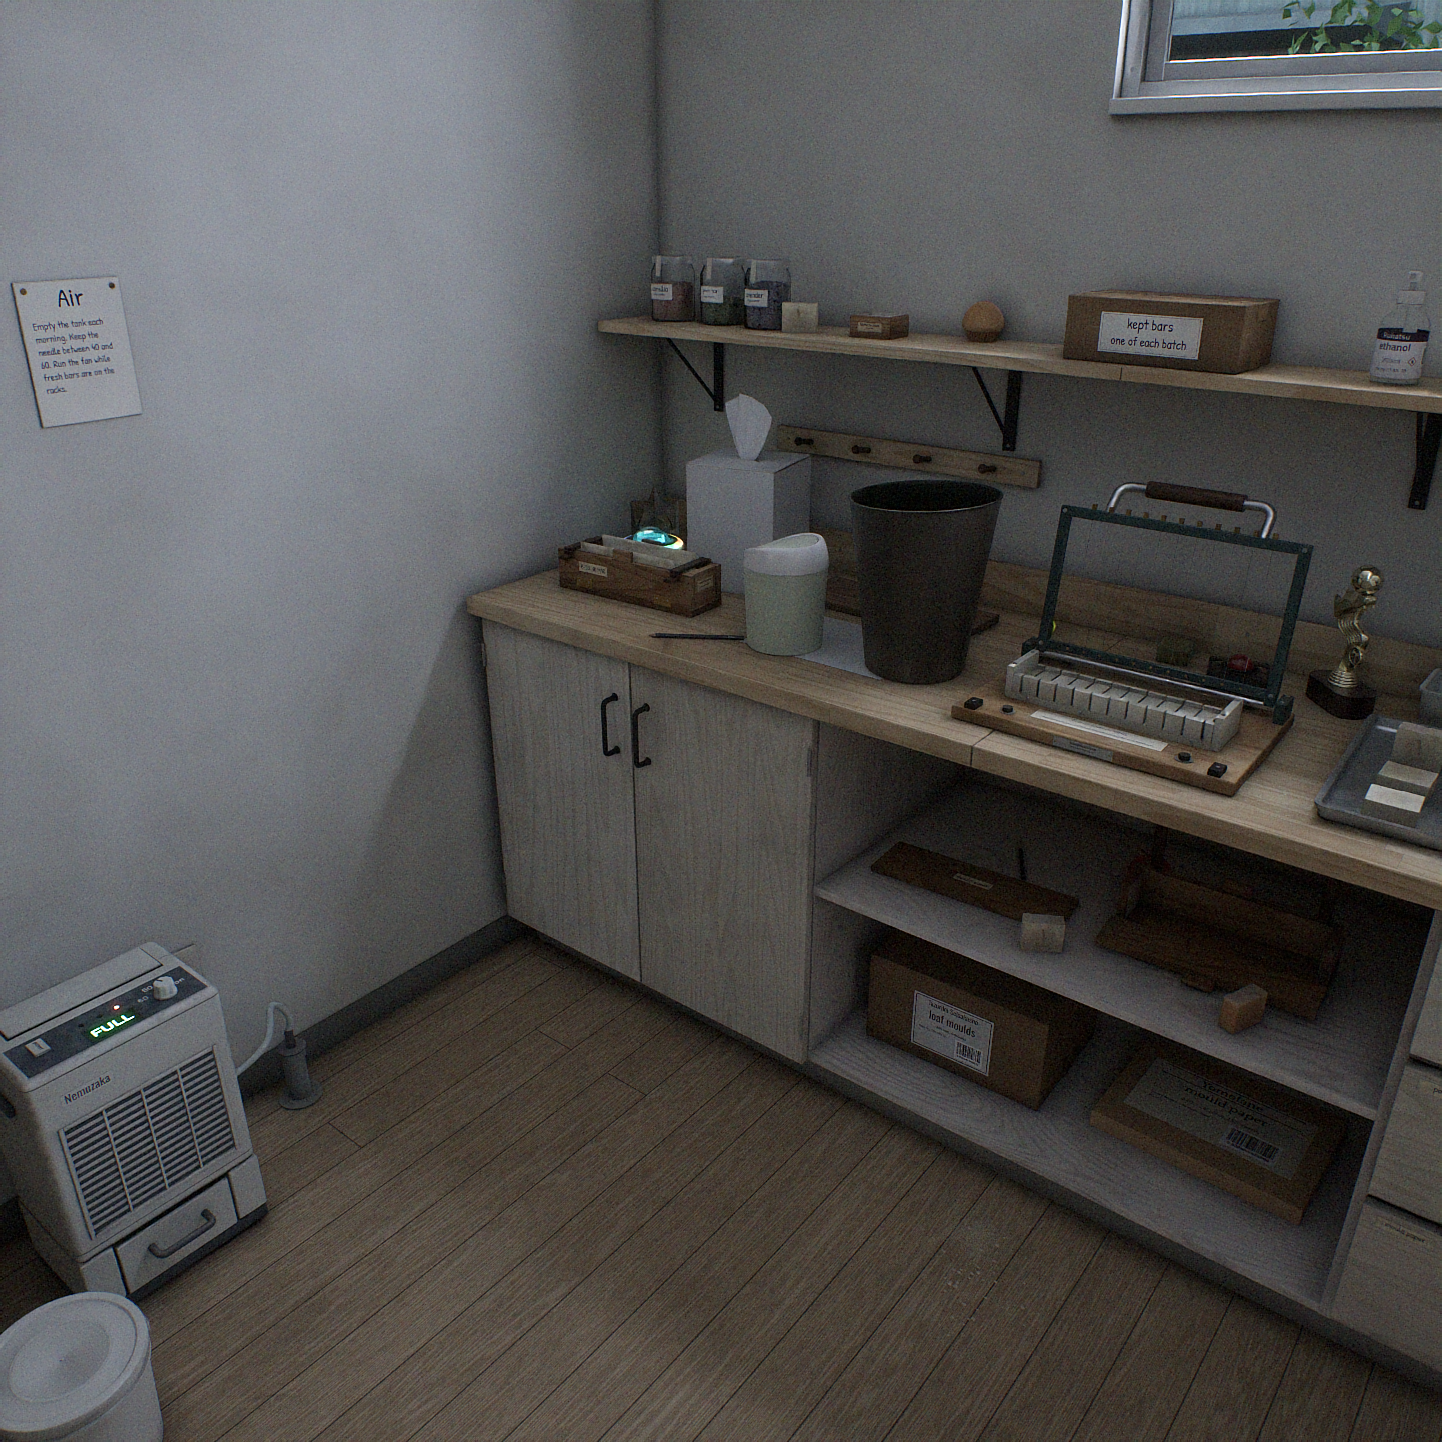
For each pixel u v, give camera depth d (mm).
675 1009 2544
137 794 1957
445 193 2134
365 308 2066
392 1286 1890
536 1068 2371
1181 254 1936
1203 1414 1685
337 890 2339
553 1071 2363
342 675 2222
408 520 2253
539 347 2400
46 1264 1881
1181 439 2031
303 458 2045
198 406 1875
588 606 2328
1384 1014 1769
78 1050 1674
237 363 1908
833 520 2536
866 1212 2034
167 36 1695
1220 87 1848
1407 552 1867
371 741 2315
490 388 2328
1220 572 2062
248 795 2126
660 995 2565
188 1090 1817
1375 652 1917
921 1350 1786
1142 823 2278
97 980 1817
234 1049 2237
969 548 1874
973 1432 1664
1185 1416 1683
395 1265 1928
